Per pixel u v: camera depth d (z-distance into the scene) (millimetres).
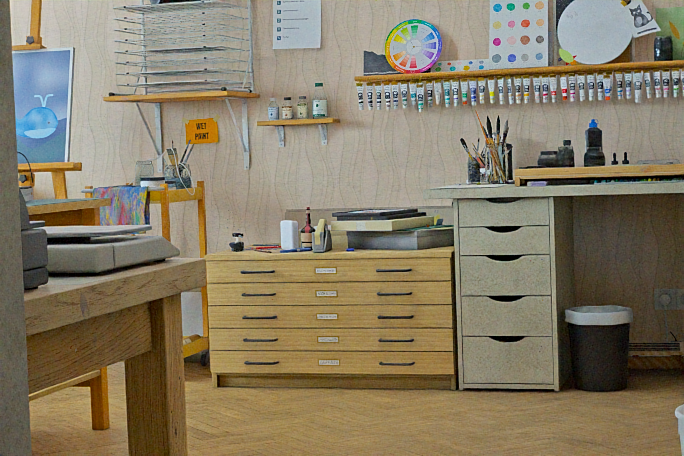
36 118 5864
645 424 4476
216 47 5863
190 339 5921
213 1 5743
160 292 1700
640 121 5684
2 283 1209
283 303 5353
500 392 5143
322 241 5305
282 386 5428
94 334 1615
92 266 1616
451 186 5309
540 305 5096
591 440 4267
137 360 1778
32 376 1473
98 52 6292
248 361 5405
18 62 5925
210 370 5909
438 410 4837
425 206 5937
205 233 6024
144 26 6204
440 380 5261
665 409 4711
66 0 6317
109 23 6269
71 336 1559
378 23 5945
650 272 5711
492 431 4452
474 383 5187
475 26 5837
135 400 1782
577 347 5110
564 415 4669
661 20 5634
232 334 5415
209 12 5750
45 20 6350
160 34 6165
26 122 5874
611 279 5754
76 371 1569
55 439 4574
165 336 1767
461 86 5747
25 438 1242
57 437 4605
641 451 4093
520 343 5124
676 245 5677
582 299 5791
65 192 5847
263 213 6133
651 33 5652
